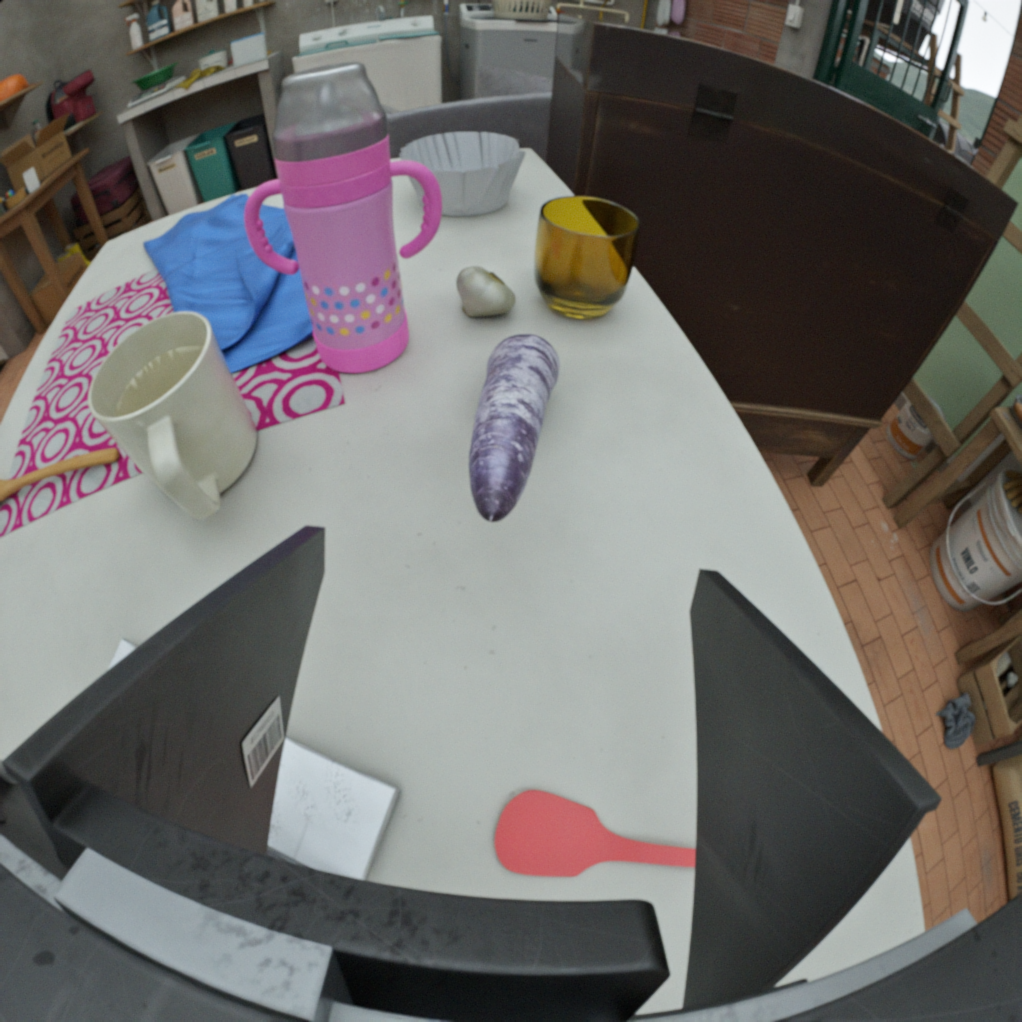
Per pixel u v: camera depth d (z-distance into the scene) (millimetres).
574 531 285
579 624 257
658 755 222
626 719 232
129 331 382
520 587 266
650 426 329
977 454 870
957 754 846
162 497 285
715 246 666
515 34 1665
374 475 299
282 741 80
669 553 280
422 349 360
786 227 615
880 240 593
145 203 2074
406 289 401
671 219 632
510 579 269
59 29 799
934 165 436
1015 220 702
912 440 1295
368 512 286
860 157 474
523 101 991
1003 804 700
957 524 1050
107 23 1005
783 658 64
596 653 249
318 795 197
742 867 58
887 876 174
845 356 836
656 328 387
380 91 1891
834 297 717
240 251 434
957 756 843
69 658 221
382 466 303
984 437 836
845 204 554
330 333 312
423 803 207
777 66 388
